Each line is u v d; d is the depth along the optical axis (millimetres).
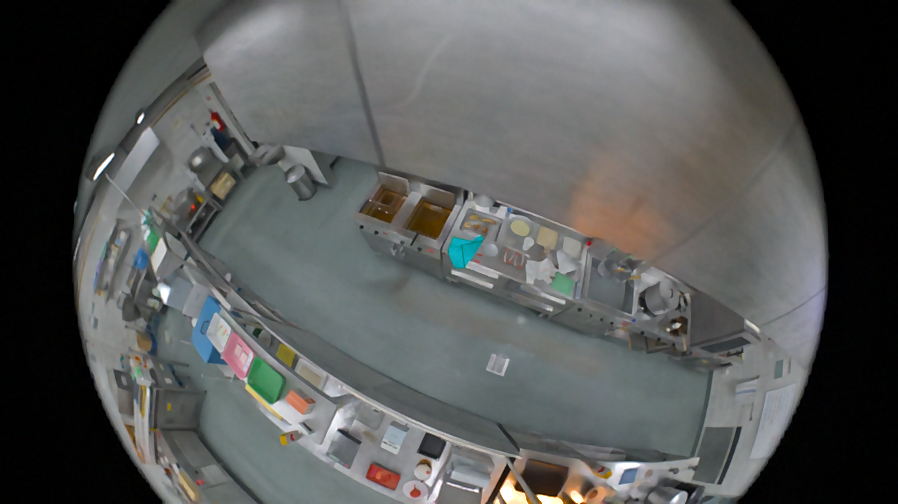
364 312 2411
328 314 2386
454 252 1820
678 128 241
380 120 525
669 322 1577
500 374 2141
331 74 425
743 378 1128
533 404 1992
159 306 2009
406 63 364
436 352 2242
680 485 692
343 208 3030
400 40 319
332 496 1450
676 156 282
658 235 453
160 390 995
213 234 2880
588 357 2179
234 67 419
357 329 2326
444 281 2579
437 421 1254
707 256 396
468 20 256
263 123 682
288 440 988
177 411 1162
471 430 1309
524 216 1907
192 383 1758
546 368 2152
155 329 1960
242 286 2286
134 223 1481
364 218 1988
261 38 322
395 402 1305
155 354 1763
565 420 1891
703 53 110
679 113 220
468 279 2081
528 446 1240
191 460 840
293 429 1160
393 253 2214
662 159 306
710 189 276
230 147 2921
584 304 1650
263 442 1631
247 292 2255
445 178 638
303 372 1350
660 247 479
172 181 2155
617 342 2231
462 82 369
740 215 252
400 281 2574
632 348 2183
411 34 303
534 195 556
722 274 397
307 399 836
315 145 714
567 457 1108
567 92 307
